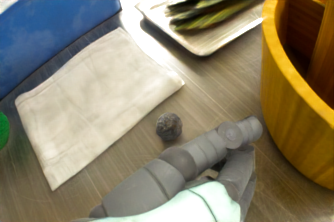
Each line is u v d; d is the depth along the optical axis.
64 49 0.408
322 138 0.154
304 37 0.246
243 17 0.362
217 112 0.287
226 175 0.130
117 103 0.315
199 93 0.305
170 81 0.301
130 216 0.098
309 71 0.234
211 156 0.130
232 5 0.358
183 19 0.363
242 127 0.145
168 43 0.360
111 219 0.096
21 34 0.329
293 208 0.215
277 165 0.242
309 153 0.184
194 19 0.359
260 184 0.236
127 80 0.333
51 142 0.302
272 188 0.231
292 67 0.164
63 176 0.272
